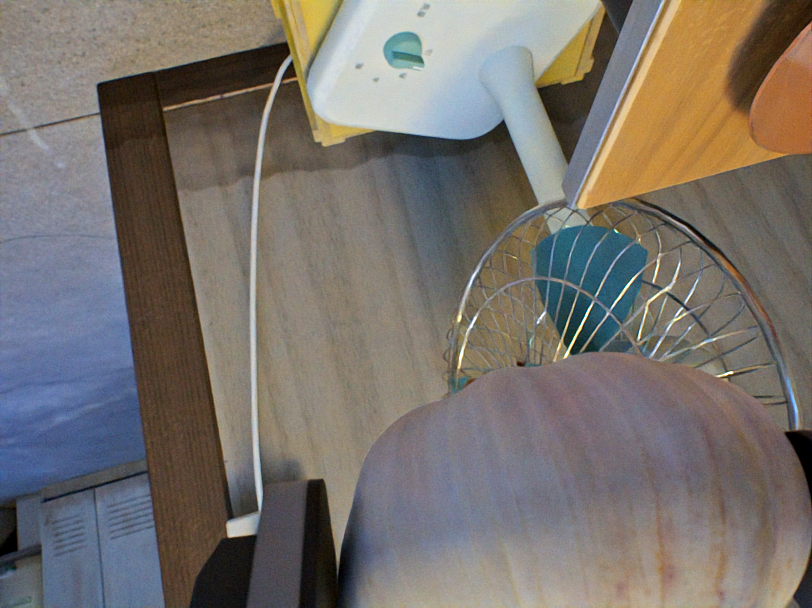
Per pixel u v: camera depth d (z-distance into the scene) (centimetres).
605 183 33.5
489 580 6.3
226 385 74.6
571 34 64.6
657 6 23.0
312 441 72.2
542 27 62.5
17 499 283.5
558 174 59.6
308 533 7.0
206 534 68.6
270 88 89.8
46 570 266.7
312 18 60.1
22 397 184.3
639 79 26.0
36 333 151.9
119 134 86.9
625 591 6.0
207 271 79.9
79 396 195.9
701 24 23.7
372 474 7.6
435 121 71.3
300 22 59.6
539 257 80.1
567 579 6.0
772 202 82.6
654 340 52.9
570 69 77.9
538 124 61.5
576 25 63.6
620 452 6.6
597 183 33.2
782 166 84.5
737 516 6.3
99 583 264.6
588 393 7.2
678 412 6.8
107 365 180.5
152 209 82.7
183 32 86.5
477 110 71.7
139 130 87.1
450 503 6.7
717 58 26.0
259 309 78.0
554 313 77.4
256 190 78.9
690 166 34.5
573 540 6.1
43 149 98.9
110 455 265.1
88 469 275.3
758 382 74.2
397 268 79.8
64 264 128.9
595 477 6.3
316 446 72.0
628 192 35.3
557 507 6.2
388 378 74.7
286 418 73.2
